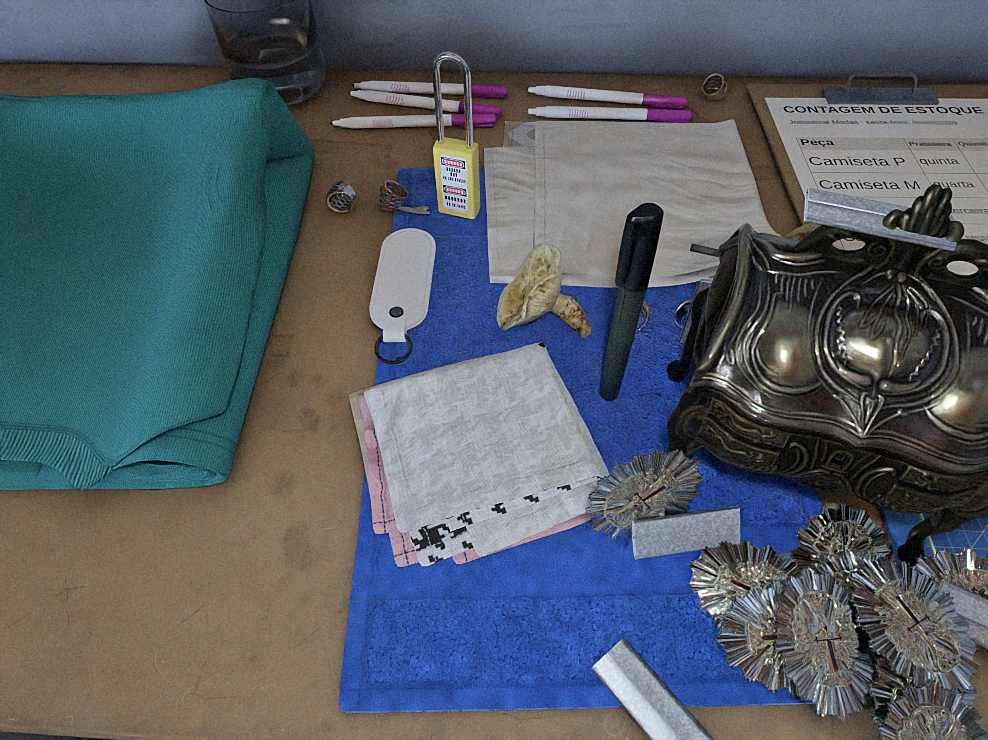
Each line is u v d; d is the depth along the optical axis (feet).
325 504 1.232
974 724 0.946
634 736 0.993
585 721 1.006
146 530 1.204
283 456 1.296
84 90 2.141
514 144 1.922
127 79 2.180
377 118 1.962
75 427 1.291
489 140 1.942
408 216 1.714
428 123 1.968
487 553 1.140
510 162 1.842
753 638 1.020
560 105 2.052
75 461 1.239
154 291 1.471
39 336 1.418
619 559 1.146
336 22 2.113
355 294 1.564
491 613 1.091
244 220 1.502
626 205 1.709
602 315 1.494
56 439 1.282
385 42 2.155
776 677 1.006
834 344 0.905
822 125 1.921
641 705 0.993
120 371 1.351
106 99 1.718
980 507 0.948
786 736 0.990
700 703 1.006
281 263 1.573
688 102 2.055
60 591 1.137
